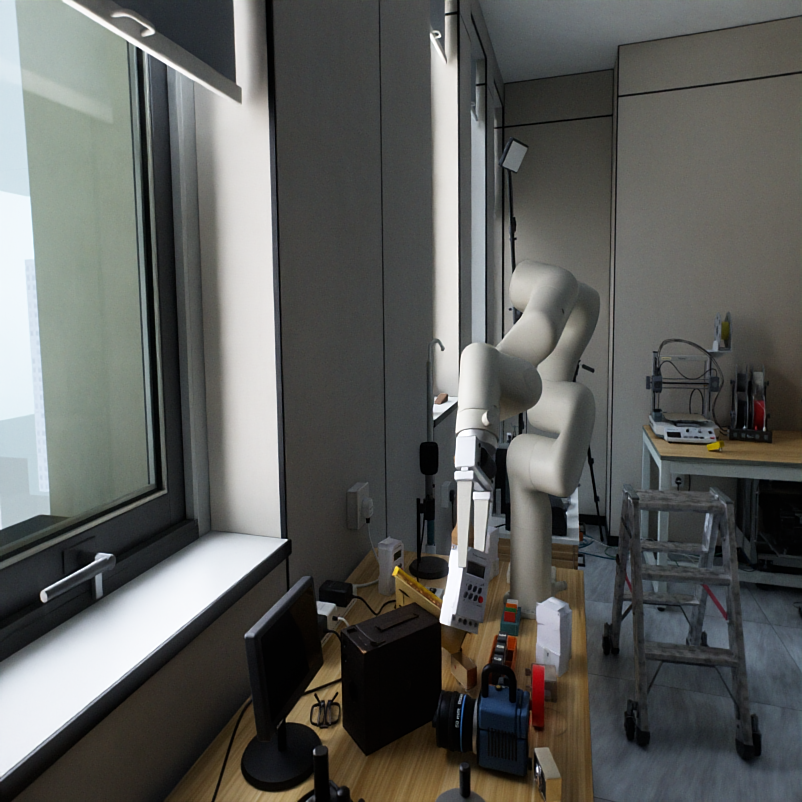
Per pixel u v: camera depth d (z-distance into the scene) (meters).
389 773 0.845
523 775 0.818
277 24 1.116
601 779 2.208
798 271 3.842
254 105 1.124
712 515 2.614
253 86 1.121
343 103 1.441
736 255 3.942
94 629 0.856
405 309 2.002
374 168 1.672
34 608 0.838
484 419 0.937
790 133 3.793
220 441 1.211
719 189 3.940
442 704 0.860
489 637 1.190
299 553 1.238
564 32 3.853
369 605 1.329
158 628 0.855
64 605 0.880
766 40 3.792
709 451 3.391
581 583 1.414
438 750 0.888
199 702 0.906
